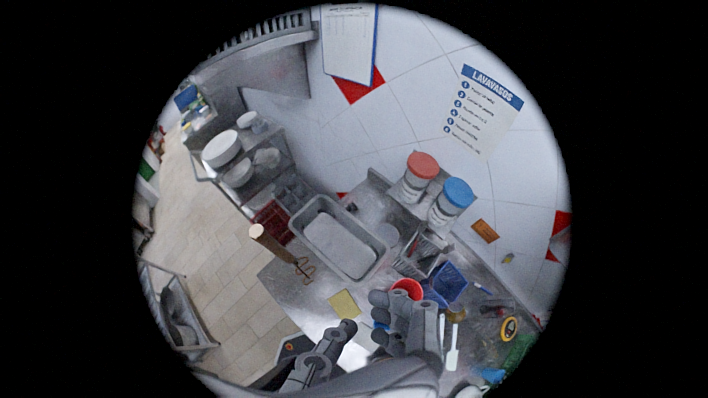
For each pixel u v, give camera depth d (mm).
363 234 611
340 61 411
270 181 1224
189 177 1960
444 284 591
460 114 321
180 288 1140
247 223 1648
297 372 73
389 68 353
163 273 1320
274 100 911
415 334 71
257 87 461
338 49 373
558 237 246
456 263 630
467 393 338
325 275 611
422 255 633
